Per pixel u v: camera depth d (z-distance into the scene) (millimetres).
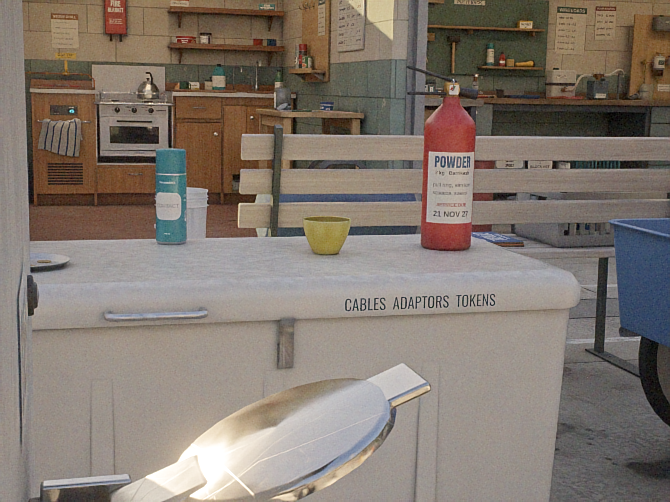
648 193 3416
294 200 3117
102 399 1763
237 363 1817
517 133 9530
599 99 9221
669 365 2784
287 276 1853
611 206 3259
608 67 9666
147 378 1780
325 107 6859
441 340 1914
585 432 2913
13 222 204
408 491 1958
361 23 6523
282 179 2944
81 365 1745
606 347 3898
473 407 1960
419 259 2072
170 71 8608
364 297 1841
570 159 3161
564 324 1985
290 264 1981
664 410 2783
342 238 2098
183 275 1842
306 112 6403
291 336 1820
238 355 1815
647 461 2696
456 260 2070
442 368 1926
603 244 3393
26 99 8344
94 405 1761
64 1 8301
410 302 1866
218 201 8365
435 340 1911
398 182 3040
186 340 1785
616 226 2583
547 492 2051
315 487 230
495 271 1952
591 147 3165
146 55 8536
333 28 7220
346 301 1833
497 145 3080
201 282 1794
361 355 1877
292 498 229
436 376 1924
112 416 1774
